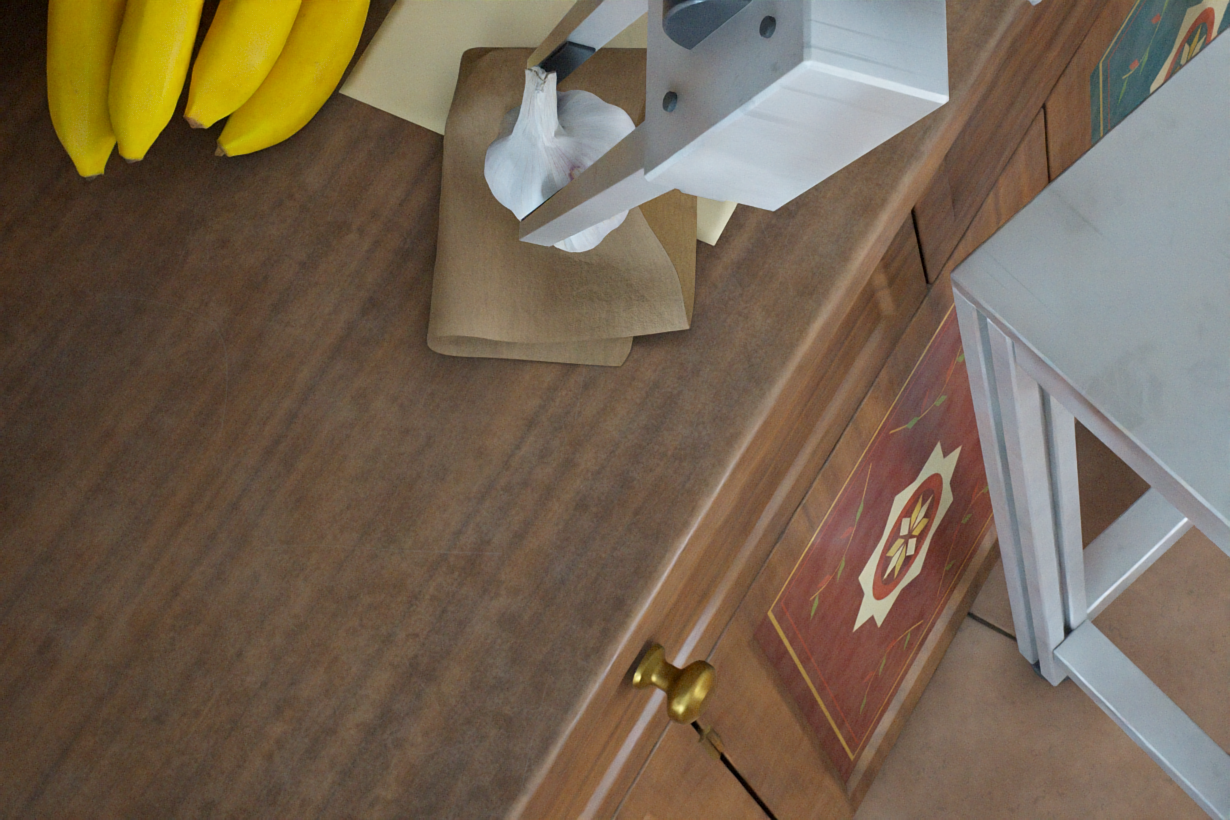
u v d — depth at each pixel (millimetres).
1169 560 1774
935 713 1755
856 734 1559
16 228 1060
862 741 1588
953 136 1013
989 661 1765
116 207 1055
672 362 968
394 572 949
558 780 920
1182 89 1072
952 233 1173
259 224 1037
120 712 945
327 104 1059
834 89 567
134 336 1023
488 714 915
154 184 1057
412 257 1015
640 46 1042
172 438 997
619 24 731
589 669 915
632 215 963
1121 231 1046
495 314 981
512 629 929
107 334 1026
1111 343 1023
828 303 968
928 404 1323
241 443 989
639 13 723
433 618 937
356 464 975
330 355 1000
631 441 956
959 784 1728
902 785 1736
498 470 961
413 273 1011
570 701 911
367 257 1019
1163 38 1438
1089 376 1018
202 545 971
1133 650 1749
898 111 579
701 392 960
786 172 618
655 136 624
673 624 1060
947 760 1738
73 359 1024
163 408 1004
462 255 991
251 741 929
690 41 611
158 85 1001
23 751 946
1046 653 1639
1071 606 1568
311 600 951
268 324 1013
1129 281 1034
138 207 1053
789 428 1087
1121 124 1070
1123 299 1031
